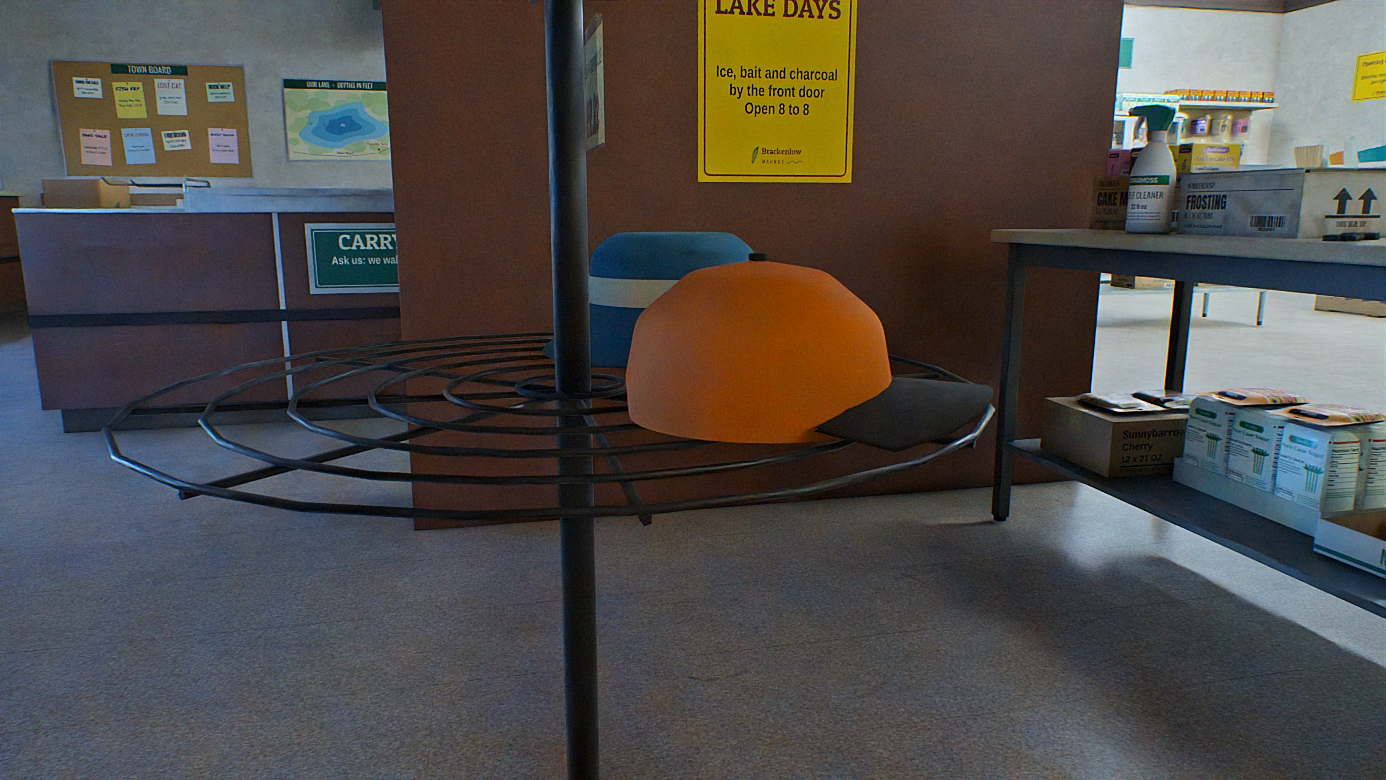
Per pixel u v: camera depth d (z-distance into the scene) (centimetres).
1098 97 258.4
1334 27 922.2
